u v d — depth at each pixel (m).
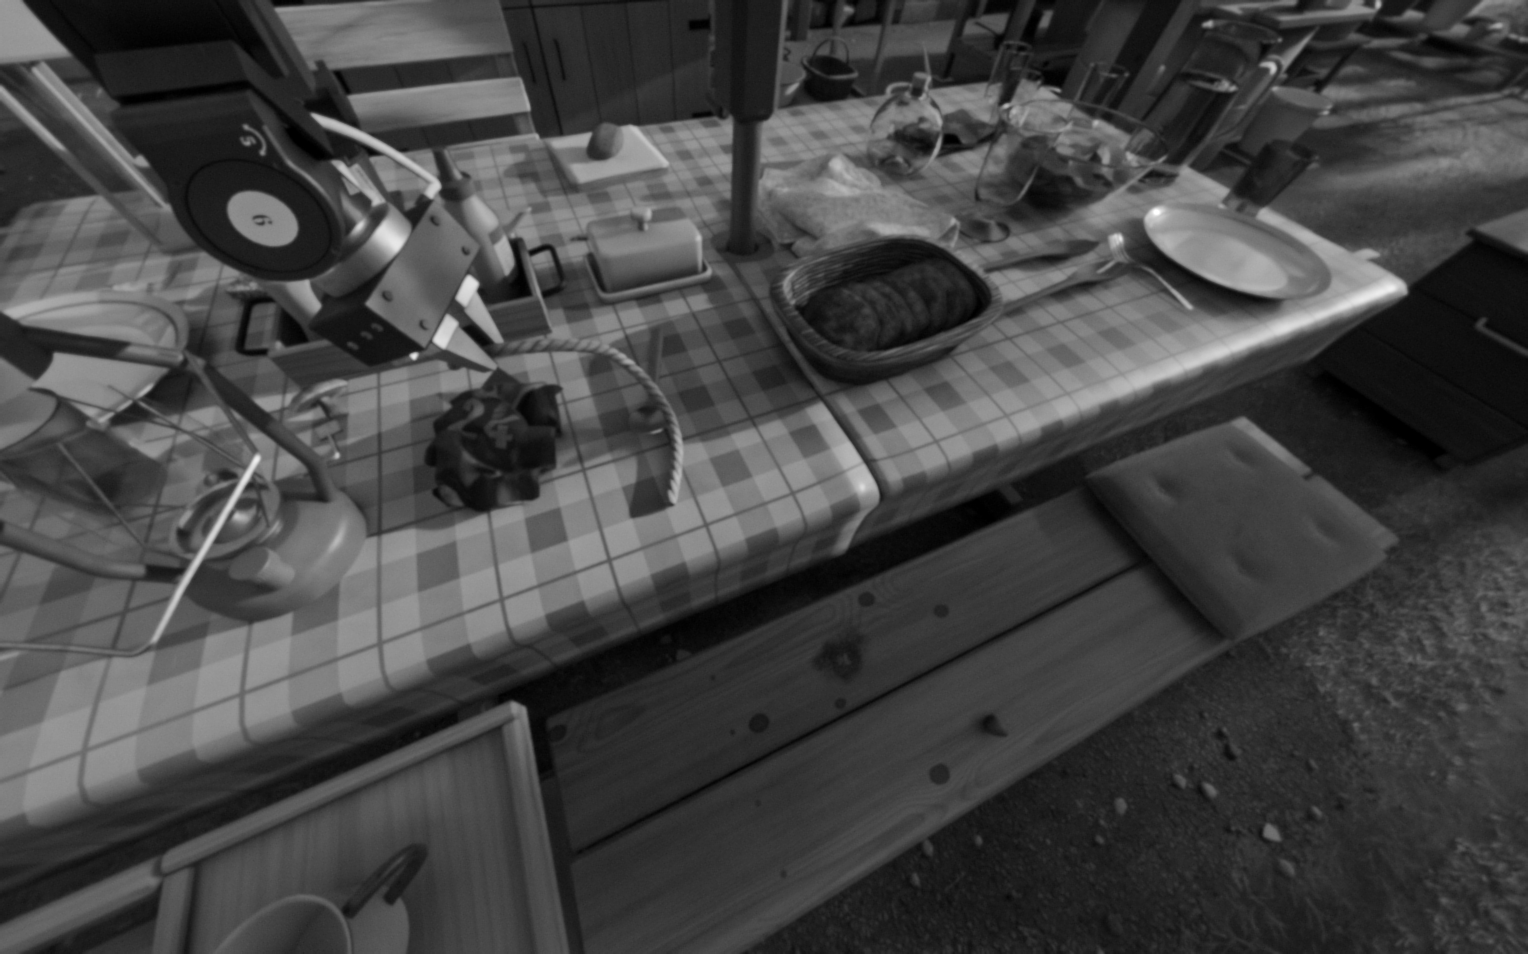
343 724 0.402
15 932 0.262
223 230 0.218
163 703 0.343
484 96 0.990
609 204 0.753
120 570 0.328
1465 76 3.793
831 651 0.667
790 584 1.188
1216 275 0.705
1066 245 0.742
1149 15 1.405
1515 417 1.339
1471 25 4.080
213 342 0.548
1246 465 0.835
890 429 0.517
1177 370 0.598
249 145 0.208
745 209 0.643
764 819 0.558
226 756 0.344
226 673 0.356
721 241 0.711
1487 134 3.091
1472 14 4.369
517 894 0.288
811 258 0.584
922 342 0.507
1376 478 1.462
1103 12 2.448
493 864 0.295
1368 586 1.253
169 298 0.585
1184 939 0.852
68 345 0.247
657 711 0.616
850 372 0.518
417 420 0.499
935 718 0.626
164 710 0.341
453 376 0.536
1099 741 1.023
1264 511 0.773
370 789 0.313
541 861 0.289
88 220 0.661
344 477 0.457
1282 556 0.729
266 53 0.236
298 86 0.529
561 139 0.834
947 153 0.911
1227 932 0.860
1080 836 0.930
